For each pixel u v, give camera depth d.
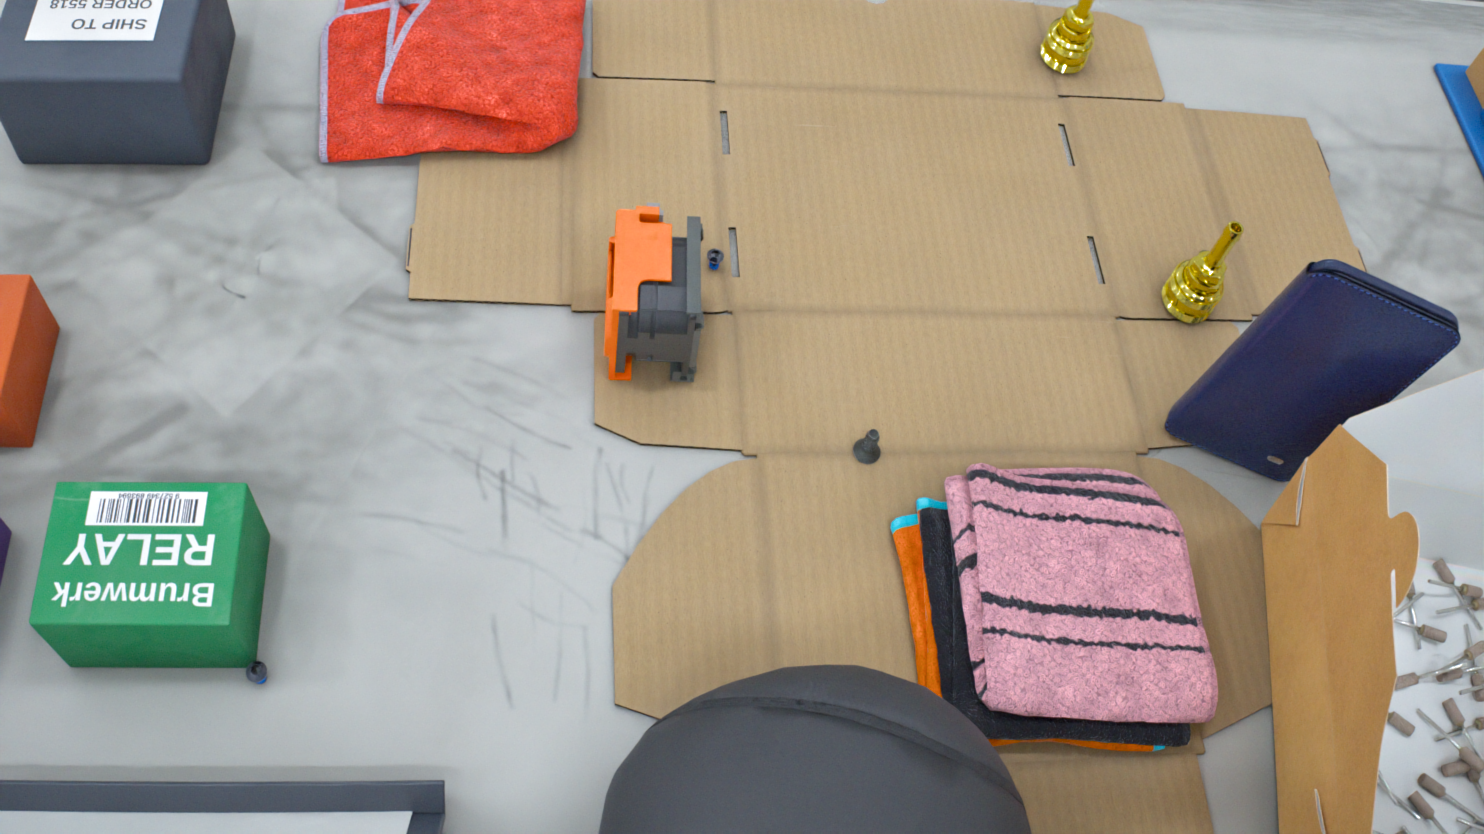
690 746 0.516
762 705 0.517
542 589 0.653
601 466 0.692
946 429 0.725
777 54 0.859
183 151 0.748
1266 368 0.664
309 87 0.802
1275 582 0.683
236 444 0.672
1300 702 0.627
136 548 0.577
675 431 0.704
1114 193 0.831
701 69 0.844
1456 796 0.648
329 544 0.651
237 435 0.675
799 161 0.813
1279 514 0.688
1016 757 0.633
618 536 0.672
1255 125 0.880
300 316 0.717
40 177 0.744
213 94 0.765
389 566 0.649
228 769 0.588
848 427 0.718
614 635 0.642
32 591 0.618
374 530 0.658
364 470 0.674
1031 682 0.617
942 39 0.885
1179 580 0.663
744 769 0.497
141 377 0.686
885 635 0.658
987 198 0.816
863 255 0.781
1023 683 0.616
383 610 0.637
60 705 0.592
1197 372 0.766
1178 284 0.768
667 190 0.789
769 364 0.733
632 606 0.651
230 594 0.572
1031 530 0.662
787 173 0.807
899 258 0.783
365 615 0.634
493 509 0.672
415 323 0.723
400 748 0.603
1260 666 0.673
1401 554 0.542
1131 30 0.914
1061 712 0.616
